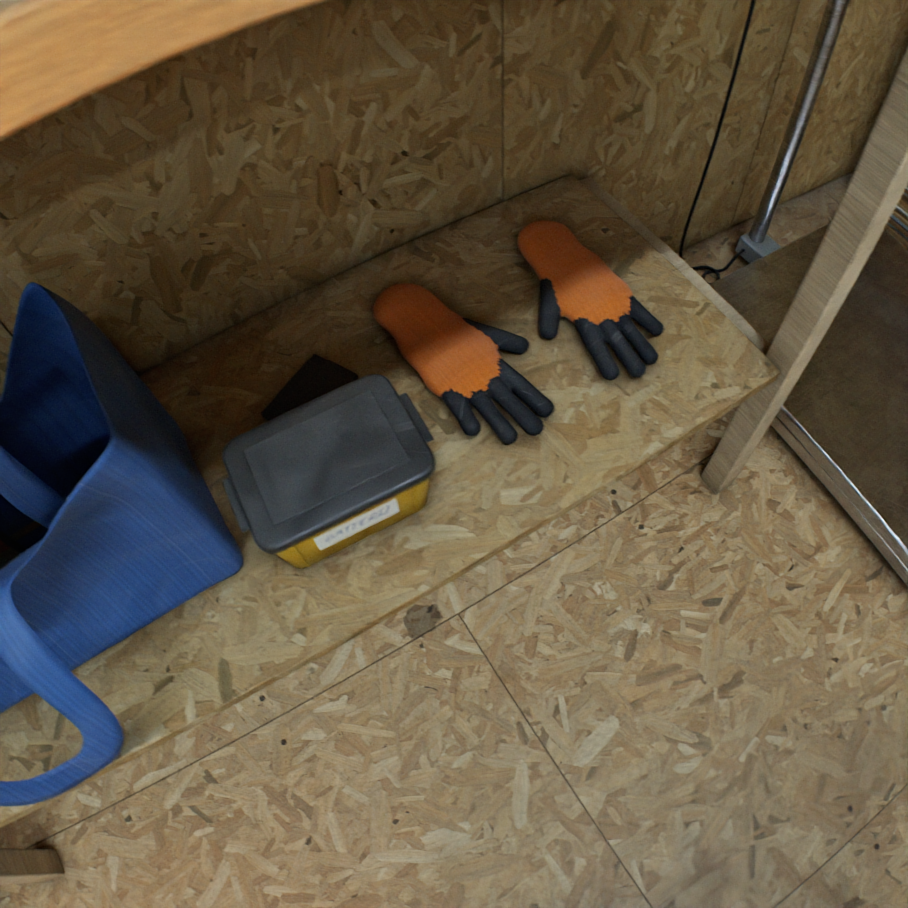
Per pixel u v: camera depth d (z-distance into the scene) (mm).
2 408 601
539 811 825
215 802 841
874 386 1026
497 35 694
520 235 850
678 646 922
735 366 764
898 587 938
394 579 659
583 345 786
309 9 562
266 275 800
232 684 613
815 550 978
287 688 918
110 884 781
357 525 636
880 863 747
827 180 1387
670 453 1073
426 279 848
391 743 878
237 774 860
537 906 765
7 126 135
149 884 783
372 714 898
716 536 1000
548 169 917
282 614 646
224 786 852
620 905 758
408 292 797
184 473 576
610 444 721
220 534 608
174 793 847
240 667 621
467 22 661
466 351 743
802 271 1154
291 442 627
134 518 522
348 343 803
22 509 510
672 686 895
